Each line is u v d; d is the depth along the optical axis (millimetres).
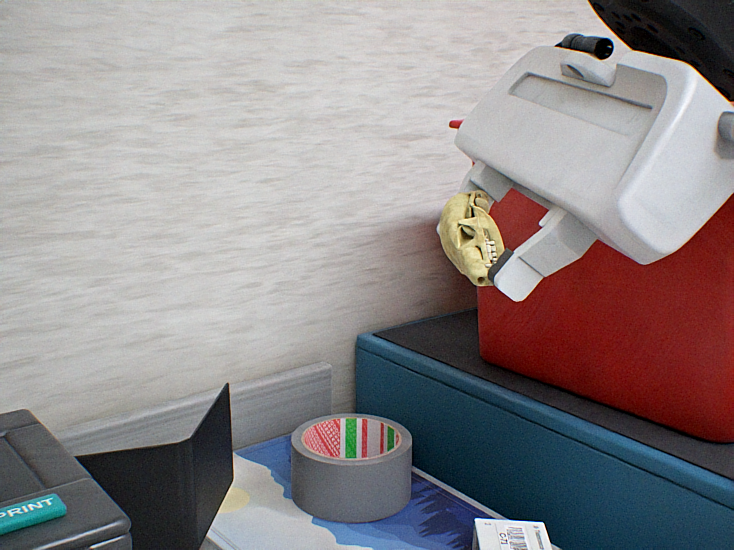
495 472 797
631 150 383
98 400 778
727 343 654
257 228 839
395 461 717
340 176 885
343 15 848
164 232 781
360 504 712
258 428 856
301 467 724
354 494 709
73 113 713
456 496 760
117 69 727
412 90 919
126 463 640
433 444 857
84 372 764
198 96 774
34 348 734
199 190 793
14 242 707
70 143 716
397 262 957
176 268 796
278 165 838
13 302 716
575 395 770
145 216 767
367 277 935
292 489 747
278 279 866
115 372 782
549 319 769
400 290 968
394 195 934
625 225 372
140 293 780
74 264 739
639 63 400
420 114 932
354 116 881
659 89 386
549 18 1019
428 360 854
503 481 790
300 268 879
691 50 426
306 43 830
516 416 766
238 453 834
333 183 882
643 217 371
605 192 379
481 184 508
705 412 677
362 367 928
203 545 691
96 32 712
